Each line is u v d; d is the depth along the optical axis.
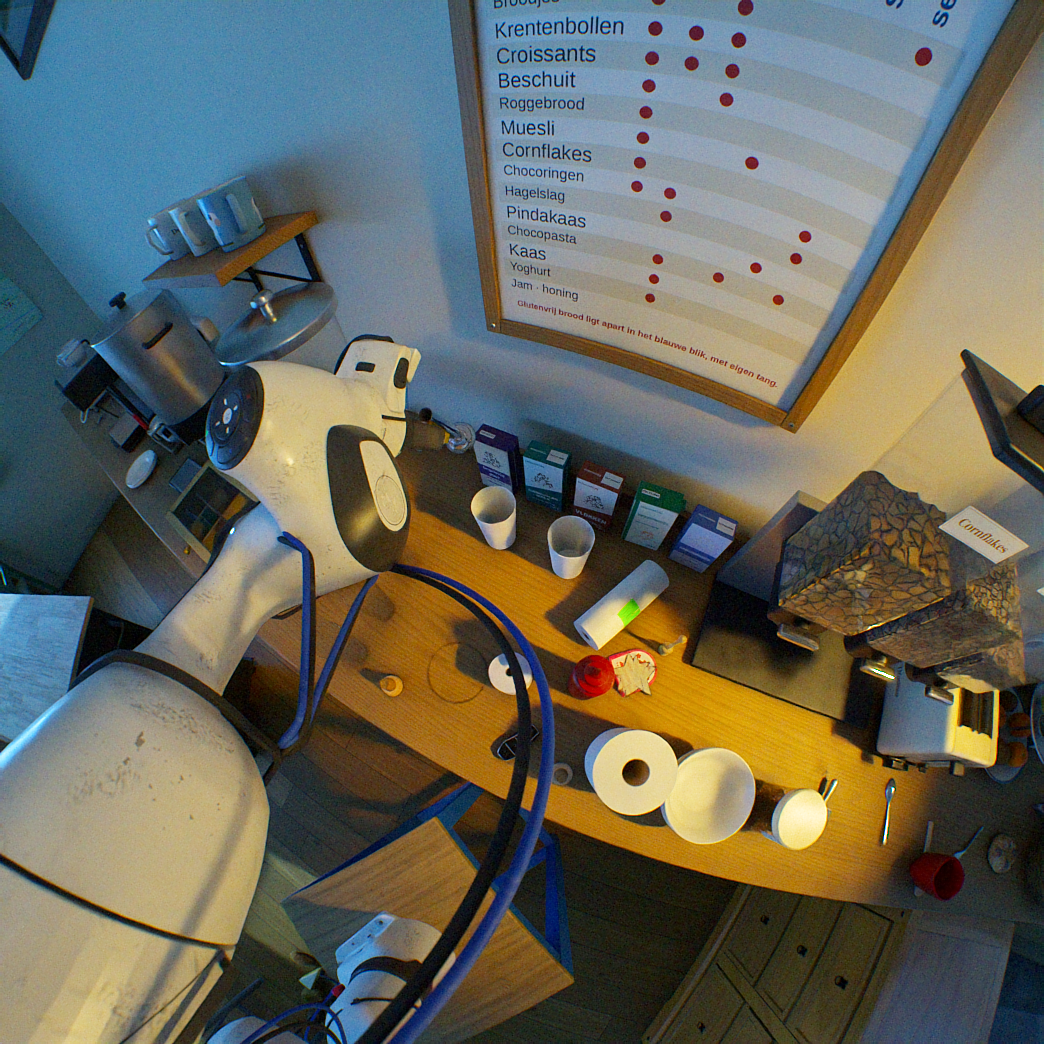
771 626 0.628
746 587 0.642
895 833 0.433
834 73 0.123
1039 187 0.098
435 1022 0.330
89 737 0.060
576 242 0.358
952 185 0.140
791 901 0.764
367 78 0.235
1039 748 0.344
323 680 0.181
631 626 0.654
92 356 0.654
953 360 0.249
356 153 0.328
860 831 0.449
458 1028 0.327
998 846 0.350
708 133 0.208
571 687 0.537
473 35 0.178
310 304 0.380
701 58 0.155
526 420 0.697
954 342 0.236
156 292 0.497
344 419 0.254
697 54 0.153
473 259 0.438
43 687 0.511
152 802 0.063
